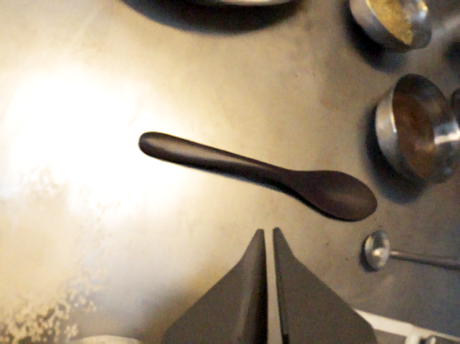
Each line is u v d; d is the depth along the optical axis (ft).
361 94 1.072
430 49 1.282
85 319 0.690
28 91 0.732
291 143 0.944
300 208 0.918
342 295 0.916
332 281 0.913
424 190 1.103
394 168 0.972
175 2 0.905
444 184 1.151
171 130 0.837
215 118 0.882
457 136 1.016
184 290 0.778
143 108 0.823
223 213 0.844
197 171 0.841
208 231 0.823
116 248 0.745
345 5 1.137
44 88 0.747
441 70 1.282
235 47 0.941
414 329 0.800
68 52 0.781
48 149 0.730
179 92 0.861
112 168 0.774
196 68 0.889
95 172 0.759
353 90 1.062
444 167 1.015
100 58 0.807
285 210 0.902
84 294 0.701
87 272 0.713
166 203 0.802
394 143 0.911
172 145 0.803
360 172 1.010
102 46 0.814
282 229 0.889
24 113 0.722
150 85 0.839
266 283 0.461
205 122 0.870
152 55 0.855
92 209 0.742
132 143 0.799
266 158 0.910
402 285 0.999
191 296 0.781
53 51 0.768
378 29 1.002
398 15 1.138
